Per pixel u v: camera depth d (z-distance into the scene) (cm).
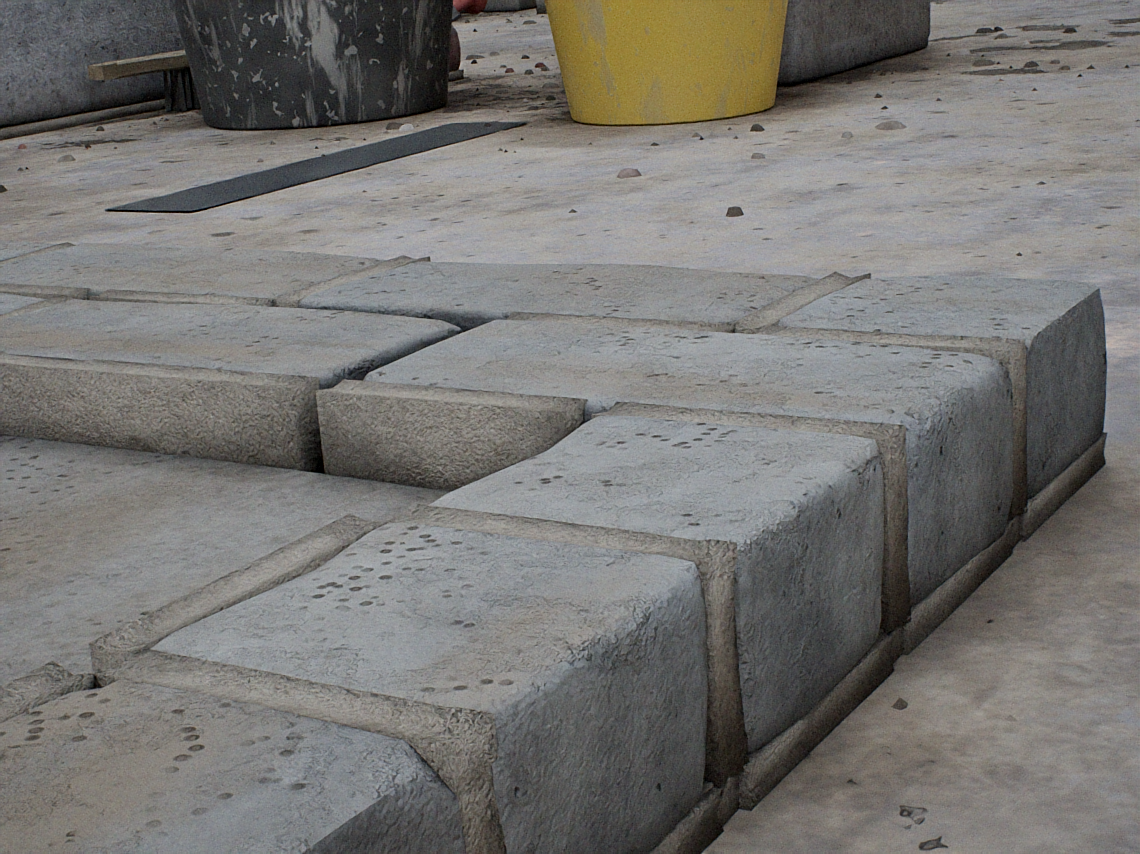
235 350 74.8
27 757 39.2
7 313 86.1
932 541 60.7
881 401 60.7
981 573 65.5
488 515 52.7
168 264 94.8
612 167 169.9
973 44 258.1
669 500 52.5
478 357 70.5
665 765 46.4
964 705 56.1
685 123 197.1
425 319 78.3
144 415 72.5
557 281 83.2
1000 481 65.9
